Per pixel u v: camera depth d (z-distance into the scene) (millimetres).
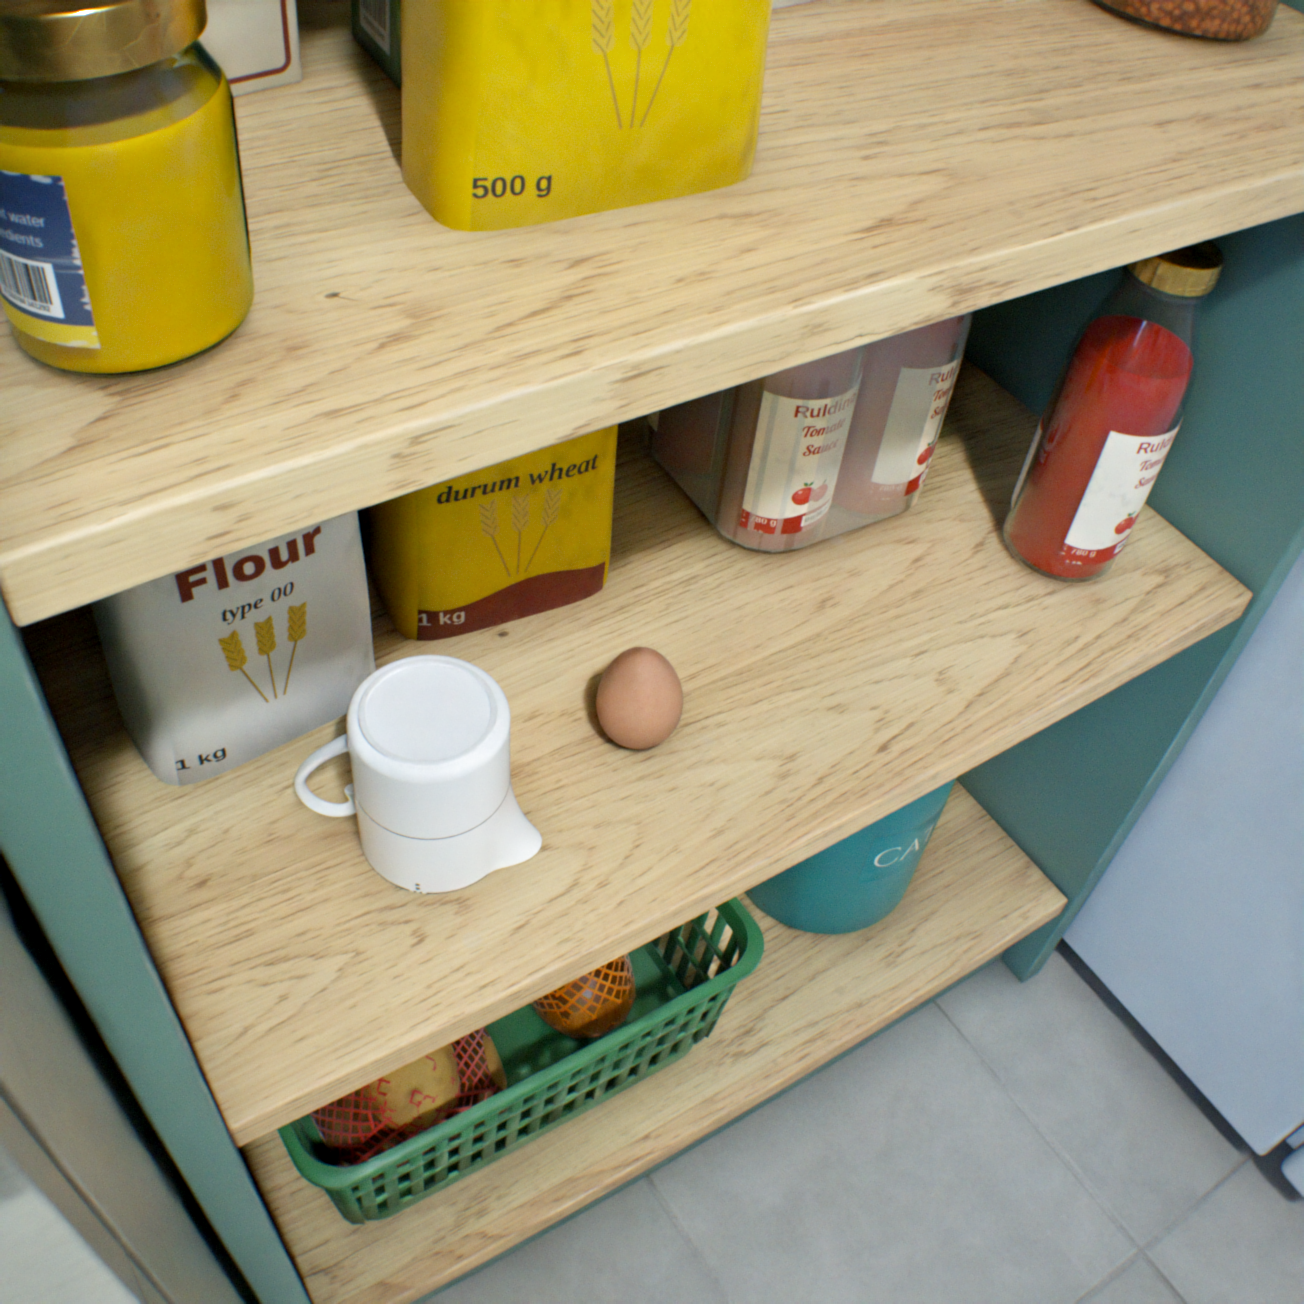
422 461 317
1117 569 771
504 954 564
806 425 678
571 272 360
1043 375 858
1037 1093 1053
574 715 661
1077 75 500
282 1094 510
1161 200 427
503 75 337
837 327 371
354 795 569
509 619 701
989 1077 1061
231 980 543
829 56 487
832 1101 1038
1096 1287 939
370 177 391
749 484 714
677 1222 960
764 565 748
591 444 631
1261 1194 996
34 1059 263
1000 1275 943
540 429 333
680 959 915
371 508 676
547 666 682
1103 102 483
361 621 610
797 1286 931
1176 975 1003
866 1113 1032
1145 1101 1052
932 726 674
